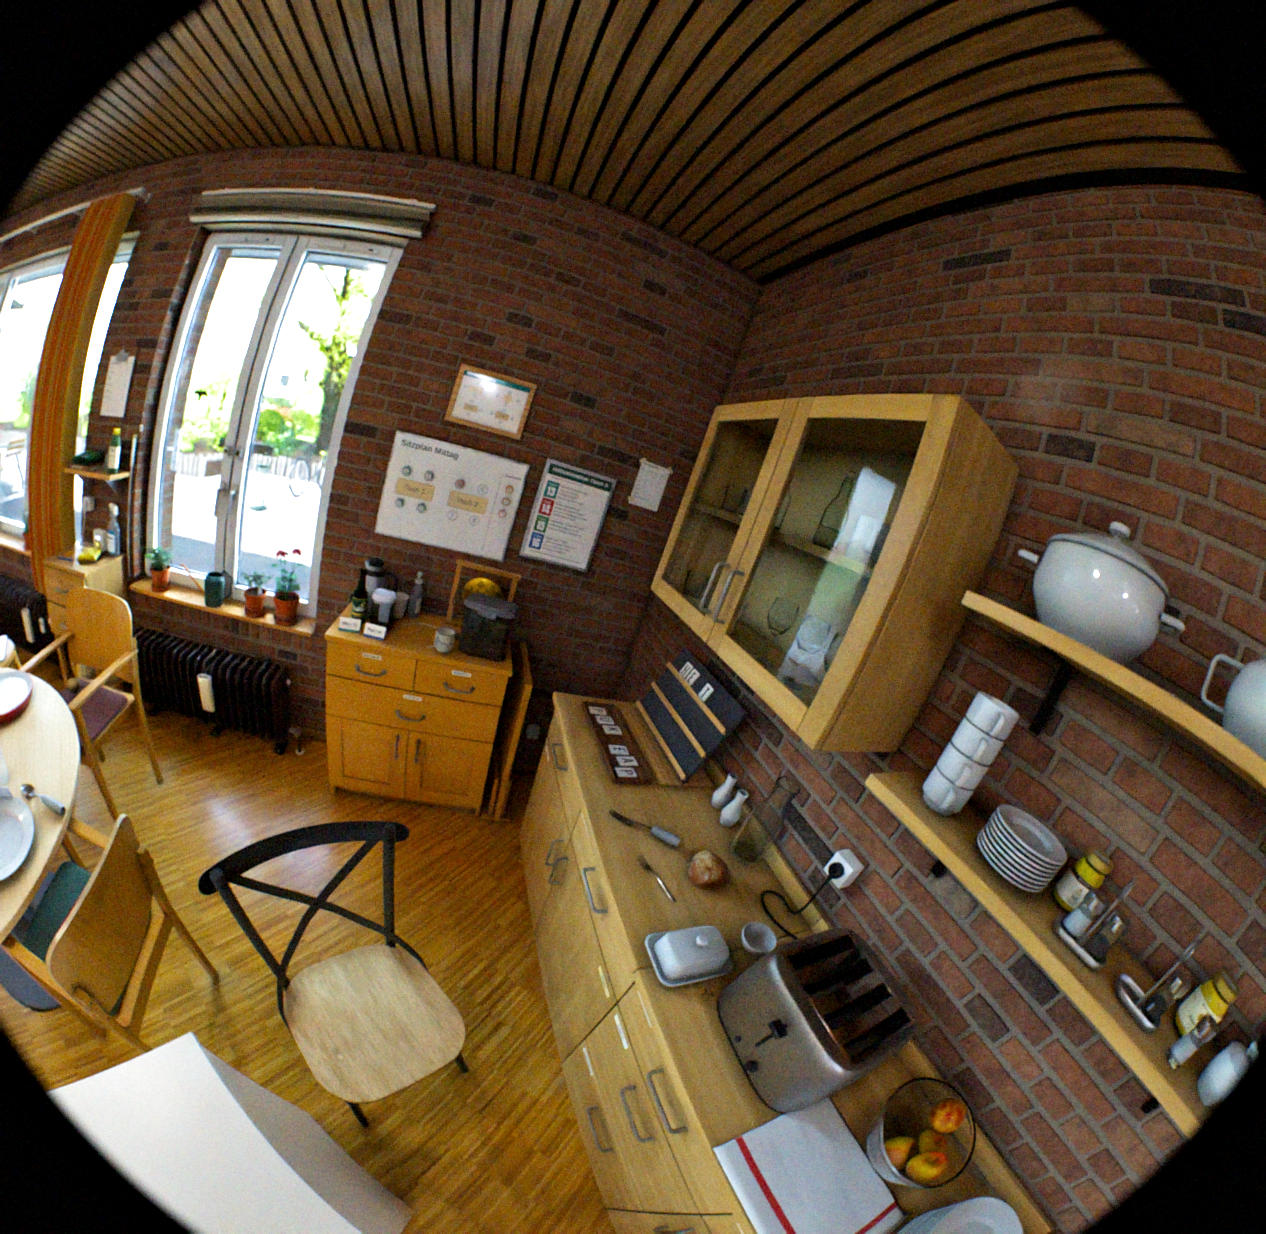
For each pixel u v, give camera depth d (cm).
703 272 160.3
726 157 90.9
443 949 120.6
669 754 136.5
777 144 75.3
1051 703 52.6
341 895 120.7
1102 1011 16.8
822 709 70.6
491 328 147.3
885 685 70.2
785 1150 32.2
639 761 133.2
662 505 201.2
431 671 154.5
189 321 98.8
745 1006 54.1
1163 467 34.4
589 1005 82.8
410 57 43.2
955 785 54.5
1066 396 51.9
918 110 40.7
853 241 112.1
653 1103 50.1
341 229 106.2
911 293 89.7
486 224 126.4
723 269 161.7
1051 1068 23.9
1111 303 36.8
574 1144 66.5
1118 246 29.5
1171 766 29.8
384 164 97.5
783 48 37.5
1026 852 38.5
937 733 73.9
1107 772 40.5
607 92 68.4
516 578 179.7
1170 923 20.0
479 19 33.7
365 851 76.3
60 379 53.6
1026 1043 31.3
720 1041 53.7
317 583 170.9
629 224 142.4
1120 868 32.6
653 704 158.5
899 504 62.5
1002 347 64.8
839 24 24.4
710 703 136.8
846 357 114.7
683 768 130.8
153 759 103.5
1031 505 60.9
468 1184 44.1
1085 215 33.6
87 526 99.8
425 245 123.0
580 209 134.0
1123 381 39.2
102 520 104.4
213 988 59.9
